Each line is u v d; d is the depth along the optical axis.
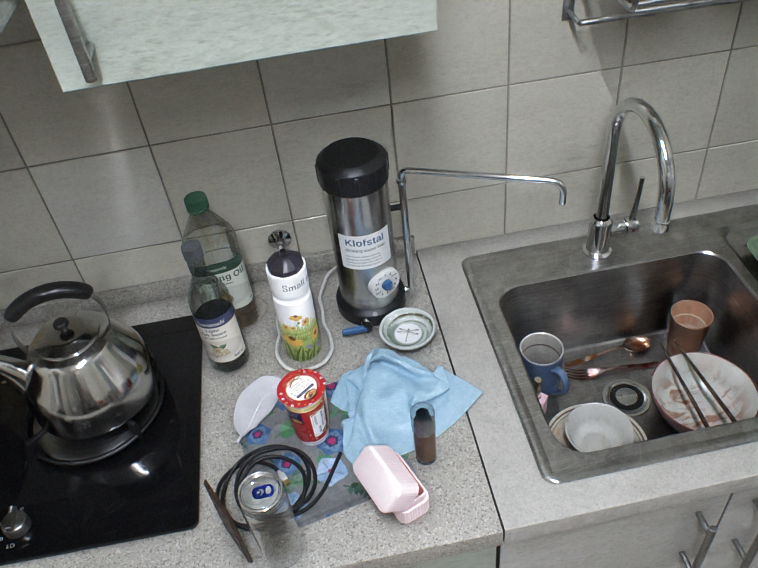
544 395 1.303
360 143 1.105
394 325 1.249
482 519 0.979
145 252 1.303
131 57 0.740
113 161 1.172
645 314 1.408
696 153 1.366
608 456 1.030
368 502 1.014
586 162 1.337
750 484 1.003
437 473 1.039
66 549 0.992
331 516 1.004
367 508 1.008
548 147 1.300
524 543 1.044
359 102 1.178
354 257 1.166
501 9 1.112
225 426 1.134
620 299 1.371
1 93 1.065
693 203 1.433
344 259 1.180
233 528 0.899
